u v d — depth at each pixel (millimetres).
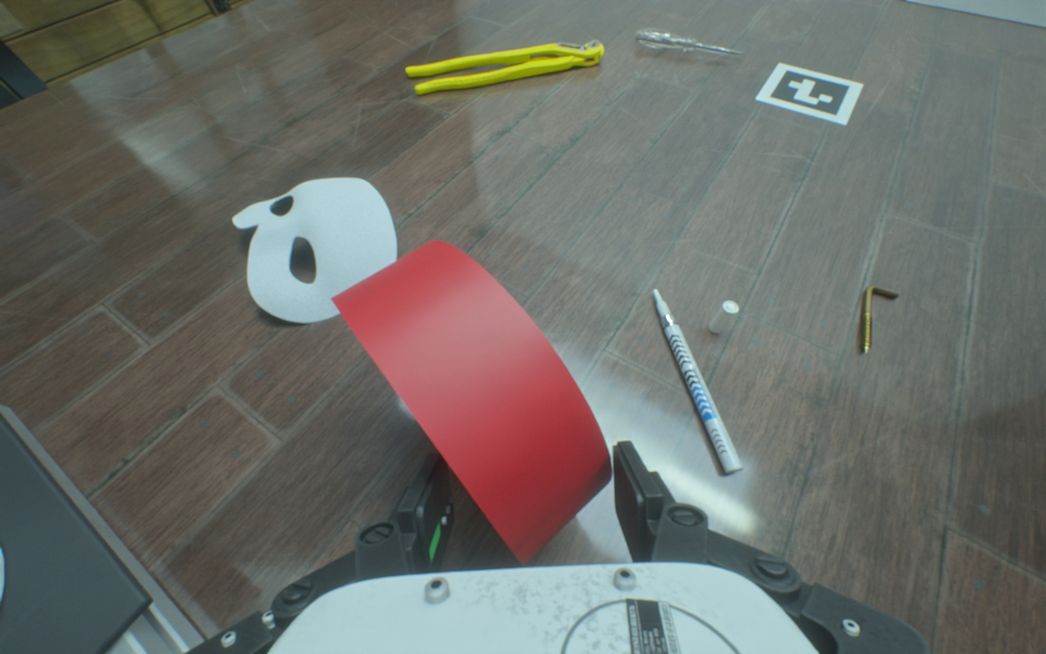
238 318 318
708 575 81
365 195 349
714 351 294
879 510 237
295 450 262
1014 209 364
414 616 74
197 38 578
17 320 322
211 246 360
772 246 347
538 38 556
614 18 584
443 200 386
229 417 275
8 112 484
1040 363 284
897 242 346
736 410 270
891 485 244
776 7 592
